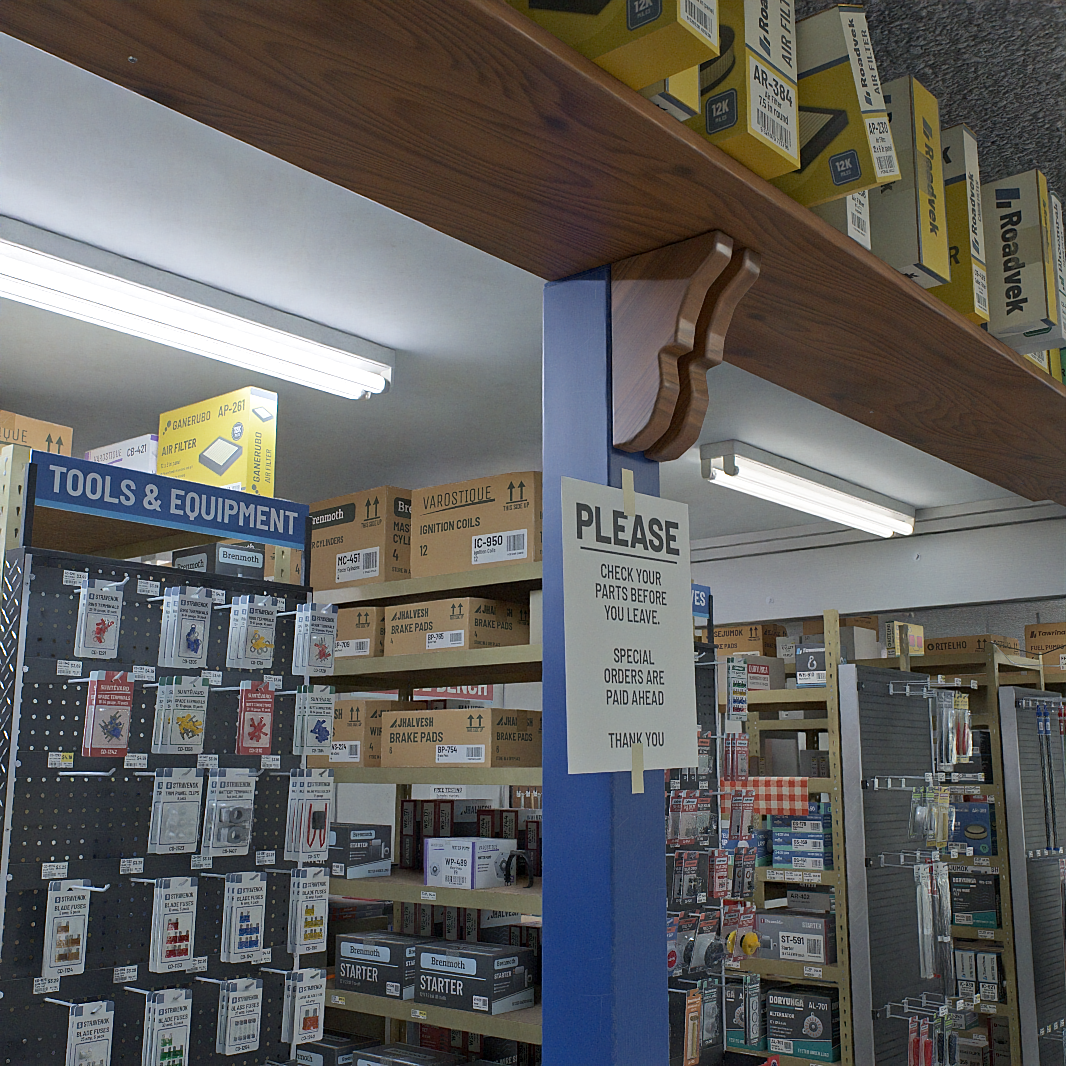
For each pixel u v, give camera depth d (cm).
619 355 128.4
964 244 152.4
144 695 224.2
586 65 96.4
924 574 456.4
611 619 123.8
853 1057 415.9
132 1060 214.2
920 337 153.5
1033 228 155.0
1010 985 527.9
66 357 290.6
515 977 336.1
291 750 247.4
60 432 306.0
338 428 350.2
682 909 339.7
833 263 131.2
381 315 263.2
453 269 239.0
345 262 235.8
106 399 323.4
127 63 94.5
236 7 87.5
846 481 411.6
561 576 128.9
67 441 307.3
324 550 400.6
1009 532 438.5
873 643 614.3
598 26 97.3
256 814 239.3
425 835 404.6
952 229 153.8
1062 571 425.0
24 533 211.3
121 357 290.4
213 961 227.9
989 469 220.2
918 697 471.0
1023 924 527.7
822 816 436.3
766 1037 442.0
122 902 216.2
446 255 232.5
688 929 328.4
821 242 126.0
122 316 240.2
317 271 240.1
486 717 345.3
